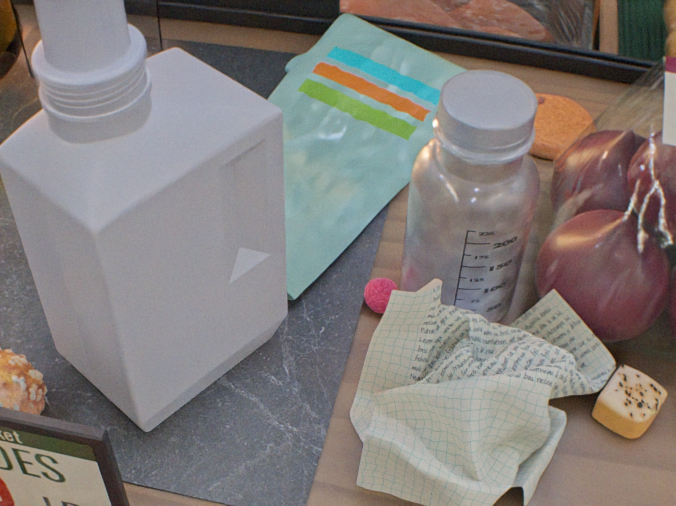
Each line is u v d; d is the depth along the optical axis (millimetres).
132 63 346
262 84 656
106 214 367
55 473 408
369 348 485
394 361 489
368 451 451
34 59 350
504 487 441
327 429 496
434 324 481
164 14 707
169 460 487
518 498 468
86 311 428
